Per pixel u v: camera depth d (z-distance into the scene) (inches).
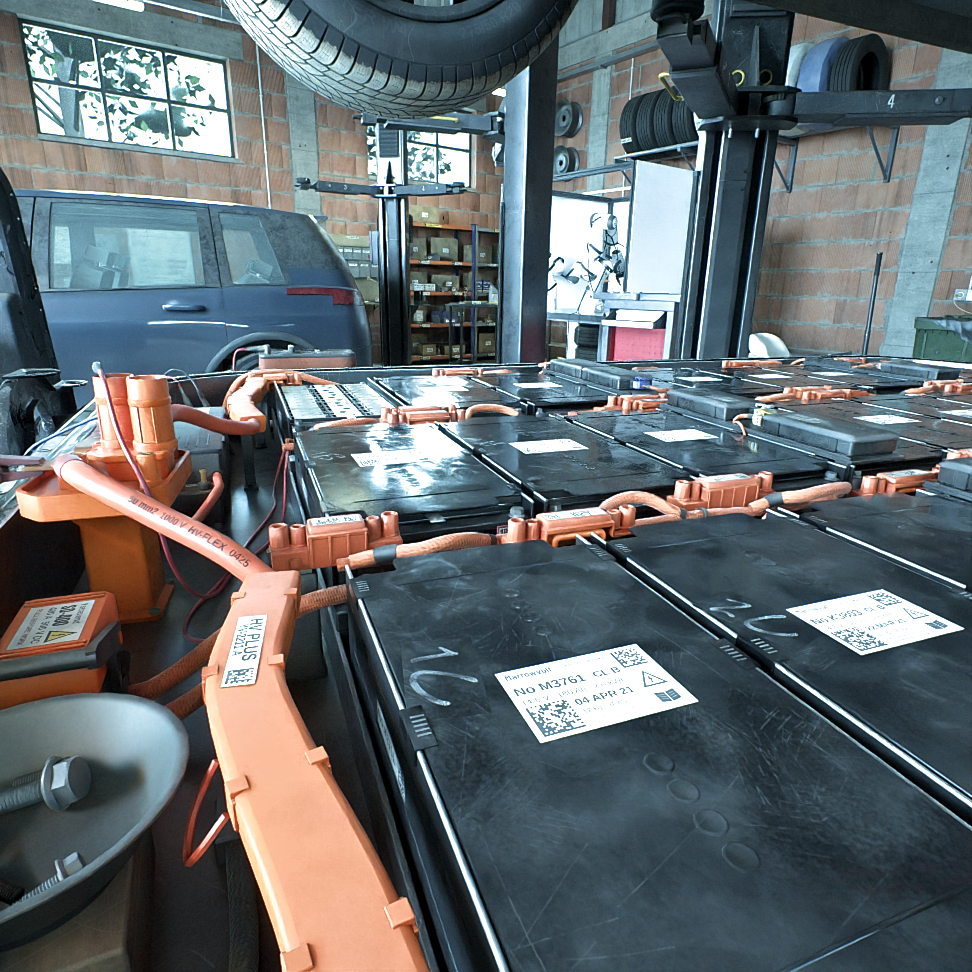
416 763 9.88
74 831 10.28
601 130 311.94
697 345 106.99
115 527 20.90
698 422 34.33
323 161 293.87
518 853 8.08
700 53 64.60
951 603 14.87
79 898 8.86
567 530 18.70
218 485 28.85
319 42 43.84
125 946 9.12
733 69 89.40
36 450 25.22
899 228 216.47
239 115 269.22
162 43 247.36
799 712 10.90
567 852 8.11
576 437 30.33
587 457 26.83
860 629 13.61
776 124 87.60
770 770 9.57
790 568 16.55
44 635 14.26
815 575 16.17
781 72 88.75
